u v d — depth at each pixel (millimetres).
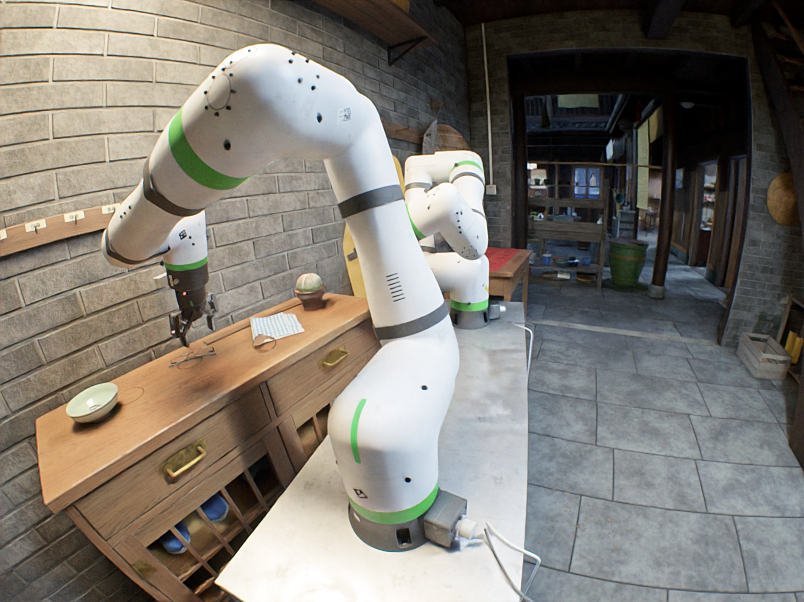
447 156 1073
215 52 709
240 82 218
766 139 1518
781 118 1182
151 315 707
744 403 1484
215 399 549
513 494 449
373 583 318
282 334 826
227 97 224
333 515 424
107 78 464
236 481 752
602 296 3695
